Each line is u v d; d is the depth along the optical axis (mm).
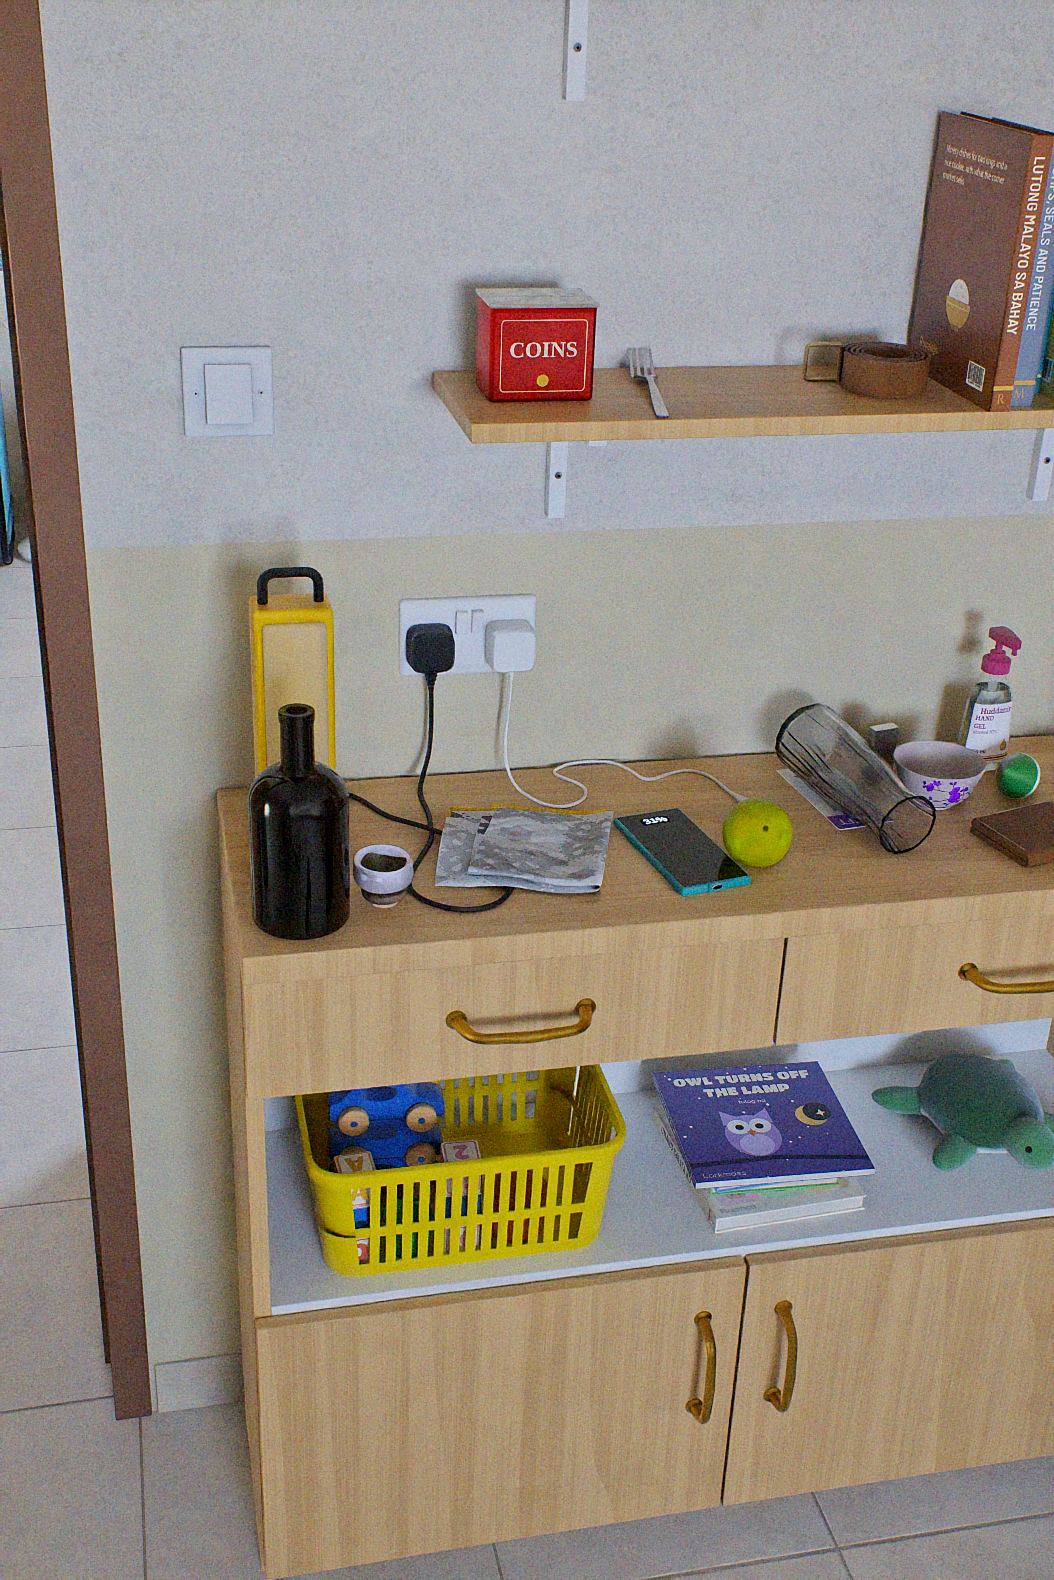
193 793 1901
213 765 1891
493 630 1857
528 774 1955
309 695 1681
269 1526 1946
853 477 1907
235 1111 1962
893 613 1993
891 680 2032
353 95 1626
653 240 1745
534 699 1941
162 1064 2044
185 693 1848
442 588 1859
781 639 1976
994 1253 2008
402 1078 1719
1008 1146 2053
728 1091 2092
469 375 1741
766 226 1764
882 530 1943
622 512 1866
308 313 1703
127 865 1921
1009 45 1739
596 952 1679
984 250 1673
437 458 1795
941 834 1865
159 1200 2129
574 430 1604
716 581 1926
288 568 1643
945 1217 2002
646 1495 2058
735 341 1810
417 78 1631
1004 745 1996
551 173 1695
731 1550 2116
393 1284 1871
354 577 1832
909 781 1894
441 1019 1698
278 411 1738
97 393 1693
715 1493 2083
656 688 1968
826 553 1941
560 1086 2080
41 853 3556
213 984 2012
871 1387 2062
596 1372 1953
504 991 1700
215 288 1674
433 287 1718
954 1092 2101
